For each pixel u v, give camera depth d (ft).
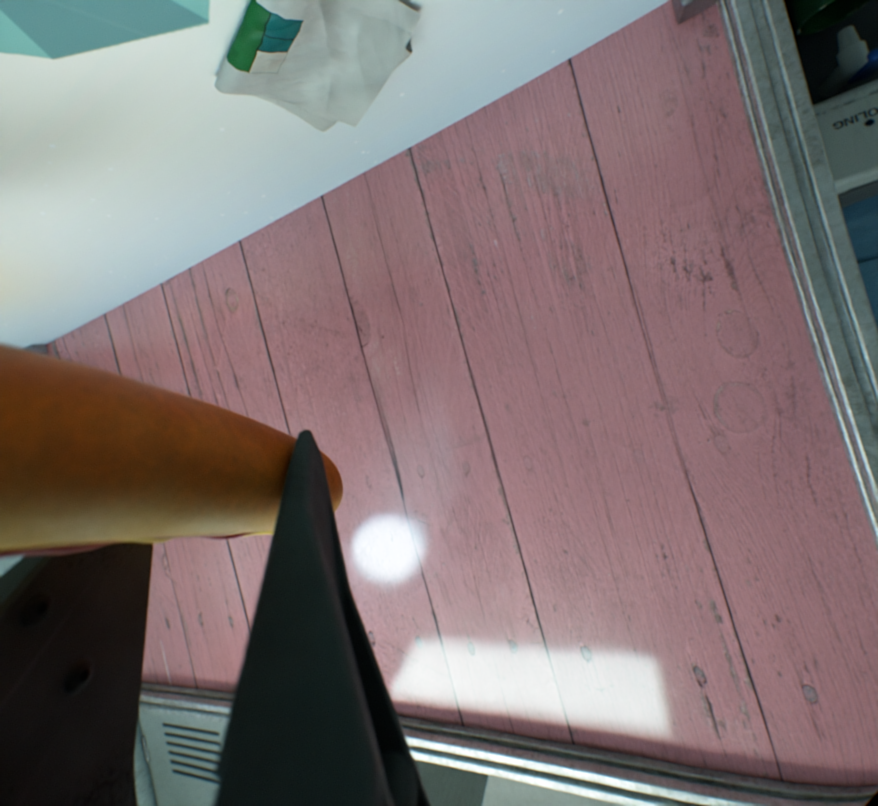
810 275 1.151
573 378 1.520
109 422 0.208
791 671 1.338
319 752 0.177
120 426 0.213
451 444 1.751
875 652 1.249
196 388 2.396
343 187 1.854
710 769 1.462
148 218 1.721
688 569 1.425
